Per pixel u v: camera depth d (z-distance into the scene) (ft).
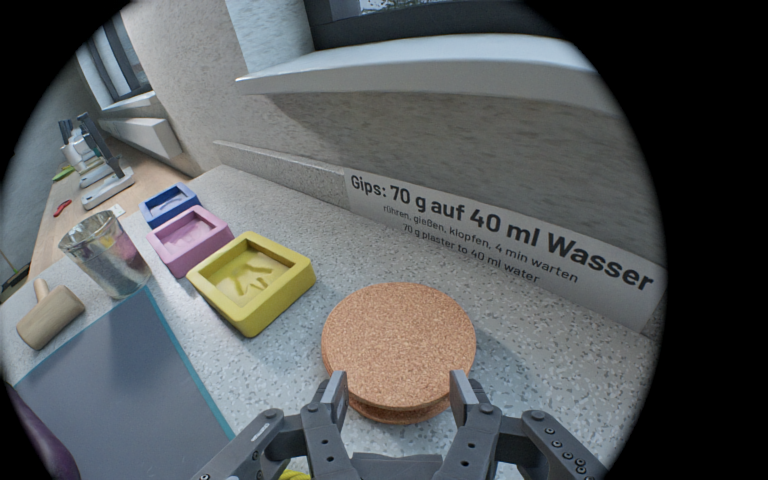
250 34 1.172
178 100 2.152
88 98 8.286
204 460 0.608
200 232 1.282
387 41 1.045
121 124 4.278
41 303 1.013
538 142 0.594
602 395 0.514
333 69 0.799
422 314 0.673
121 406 0.754
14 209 8.015
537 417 0.331
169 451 0.637
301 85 0.938
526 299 0.723
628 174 0.480
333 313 0.761
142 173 4.040
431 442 0.548
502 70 0.496
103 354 0.920
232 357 0.807
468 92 0.573
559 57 0.448
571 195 0.603
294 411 0.658
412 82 0.652
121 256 1.057
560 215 0.649
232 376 0.762
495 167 0.709
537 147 0.602
